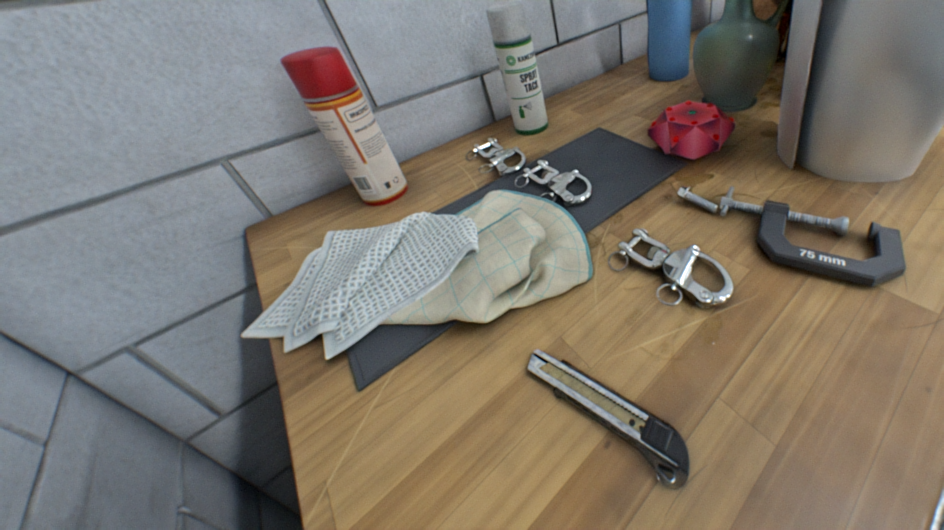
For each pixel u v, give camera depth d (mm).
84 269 509
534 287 402
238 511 686
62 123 457
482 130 771
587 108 798
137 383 585
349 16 583
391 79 649
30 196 463
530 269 435
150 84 486
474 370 352
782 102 537
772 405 301
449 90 720
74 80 452
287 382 370
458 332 387
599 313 383
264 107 558
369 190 575
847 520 249
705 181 540
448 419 321
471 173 638
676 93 802
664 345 348
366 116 537
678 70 847
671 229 469
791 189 504
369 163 555
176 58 491
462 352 368
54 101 449
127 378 575
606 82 906
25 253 476
